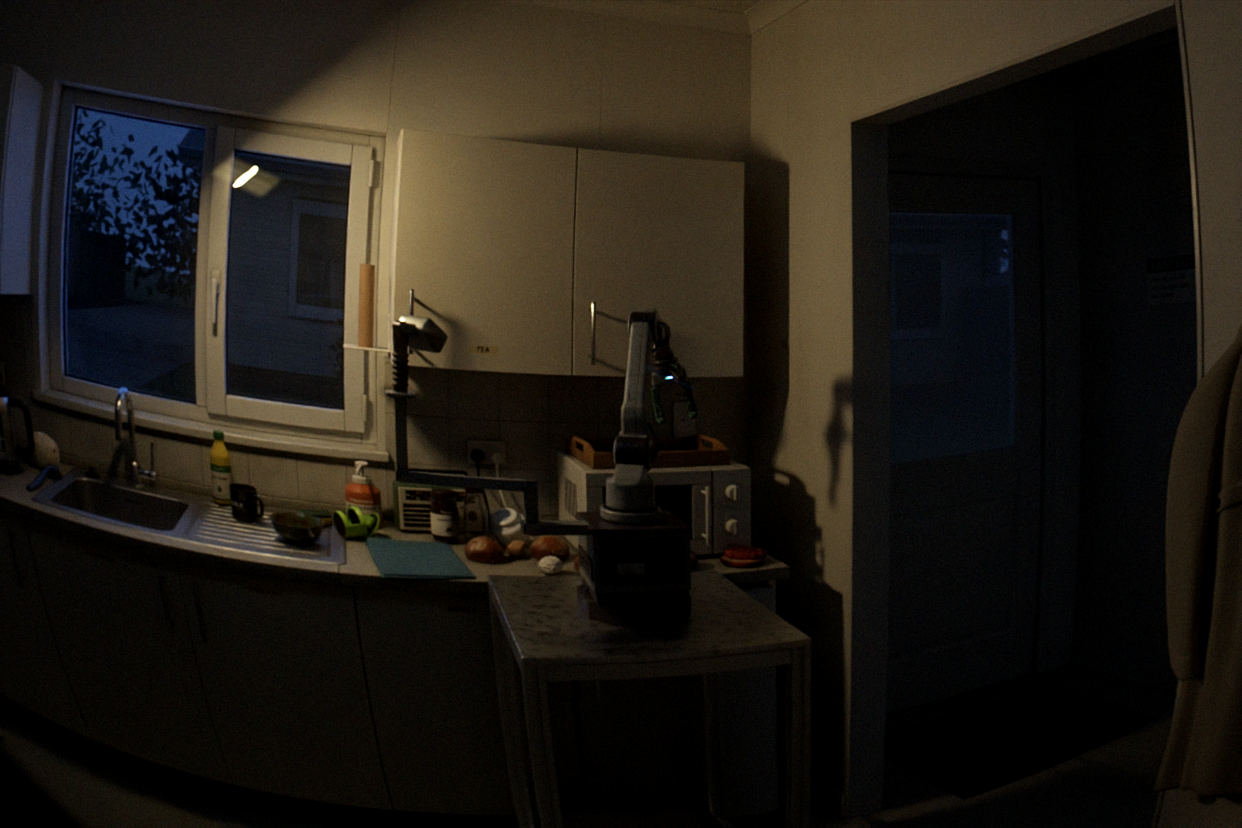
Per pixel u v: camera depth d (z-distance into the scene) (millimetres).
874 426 2284
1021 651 2949
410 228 2246
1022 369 3307
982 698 2741
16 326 1825
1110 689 2651
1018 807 1835
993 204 3450
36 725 962
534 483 1605
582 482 2134
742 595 1771
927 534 2949
